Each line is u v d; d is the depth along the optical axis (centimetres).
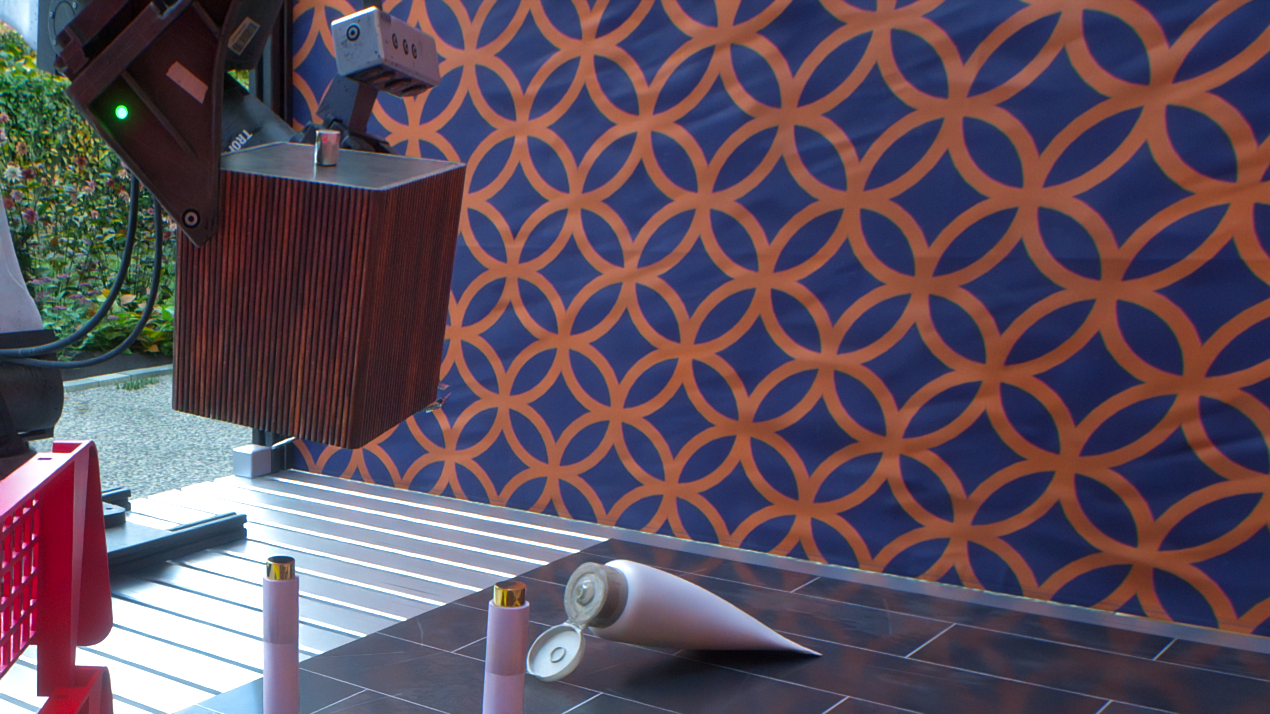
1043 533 94.2
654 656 86.7
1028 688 80.3
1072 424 91.3
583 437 116.1
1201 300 85.1
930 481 98.2
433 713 78.8
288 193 59.2
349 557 109.6
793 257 100.4
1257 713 76.2
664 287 107.6
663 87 103.5
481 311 119.6
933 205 93.3
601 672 84.3
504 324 118.4
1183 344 86.2
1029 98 88.2
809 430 102.9
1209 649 85.4
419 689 82.3
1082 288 88.9
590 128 108.3
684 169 104.1
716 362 106.4
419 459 128.7
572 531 115.3
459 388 123.4
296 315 61.4
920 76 91.9
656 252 107.3
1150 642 86.8
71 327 671.4
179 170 59.8
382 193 57.4
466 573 104.8
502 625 69.1
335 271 59.6
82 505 41.2
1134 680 81.0
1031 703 78.2
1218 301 84.5
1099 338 89.0
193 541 111.8
